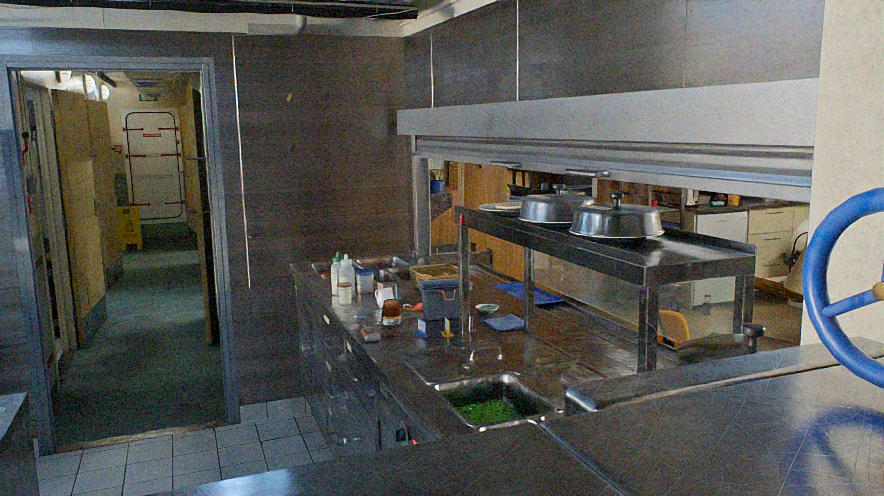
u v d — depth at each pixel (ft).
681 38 6.094
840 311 1.481
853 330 2.095
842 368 1.605
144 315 20.832
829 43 2.095
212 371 15.945
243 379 13.029
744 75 5.467
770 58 5.220
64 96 17.278
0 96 10.977
